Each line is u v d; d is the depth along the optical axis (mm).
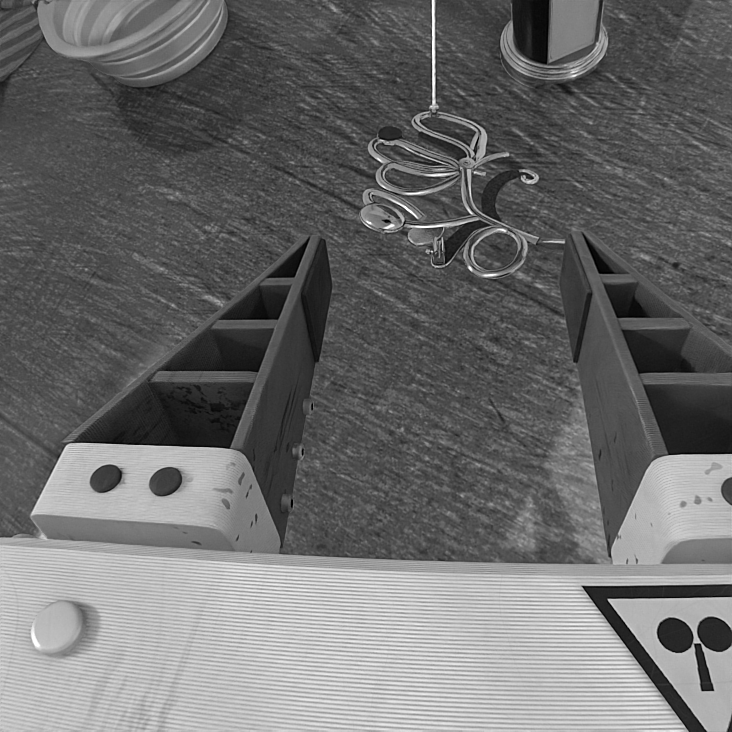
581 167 286
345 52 345
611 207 277
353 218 308
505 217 288
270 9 373
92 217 353
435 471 260
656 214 270
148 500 74
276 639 53
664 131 282
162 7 398
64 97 397
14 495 307
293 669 51
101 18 387
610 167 283
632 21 306
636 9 308
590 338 106
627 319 96
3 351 339
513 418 259
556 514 243
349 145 323
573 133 293
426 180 304
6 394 329
